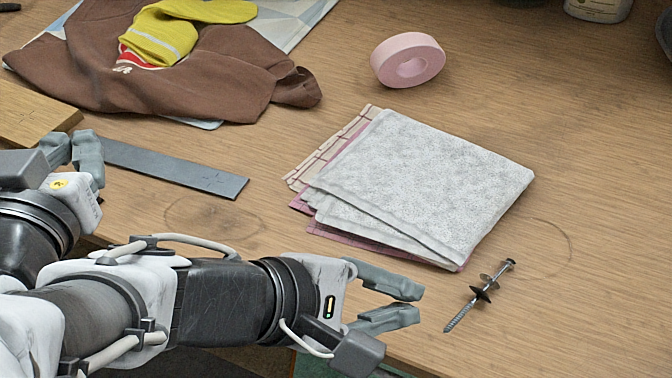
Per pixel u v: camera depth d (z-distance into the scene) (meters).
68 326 0.261
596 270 0.590
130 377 1.480
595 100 0.709
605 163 0.659
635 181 0.643
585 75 0.732
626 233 0.609
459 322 0.571
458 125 0.704
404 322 0.512
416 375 0.578
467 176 0.634
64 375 0.234
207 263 0.415
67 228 0.436
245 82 0.744
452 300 0.584
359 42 0.795
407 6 0.827
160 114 0.737
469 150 0.648
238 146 0.712
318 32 0.812
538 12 0.801
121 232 0.658
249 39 0.780
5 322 0.202
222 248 0.442
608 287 0.579
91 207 0.464
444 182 0.633
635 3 0.796
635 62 0.738
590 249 0.603
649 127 0.681
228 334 0.413
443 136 0.659
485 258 0.606
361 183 0.641
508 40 0.776
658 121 0.685
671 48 0.734
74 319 0.269
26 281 0.397
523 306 0.575
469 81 0.741
